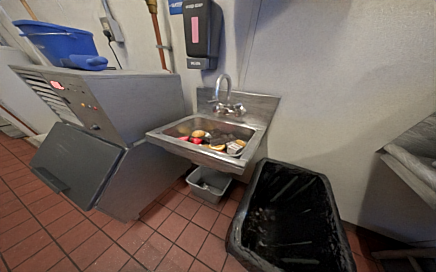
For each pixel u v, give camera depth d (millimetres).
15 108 1225
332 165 630
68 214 869
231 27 462
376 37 342
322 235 438
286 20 393
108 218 861
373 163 543
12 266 639
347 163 591
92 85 359
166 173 870
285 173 702
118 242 748
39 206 905
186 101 782
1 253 679
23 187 1031
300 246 461
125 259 685
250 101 587
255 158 834
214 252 732
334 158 603
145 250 723
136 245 741
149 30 601
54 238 748
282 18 394
